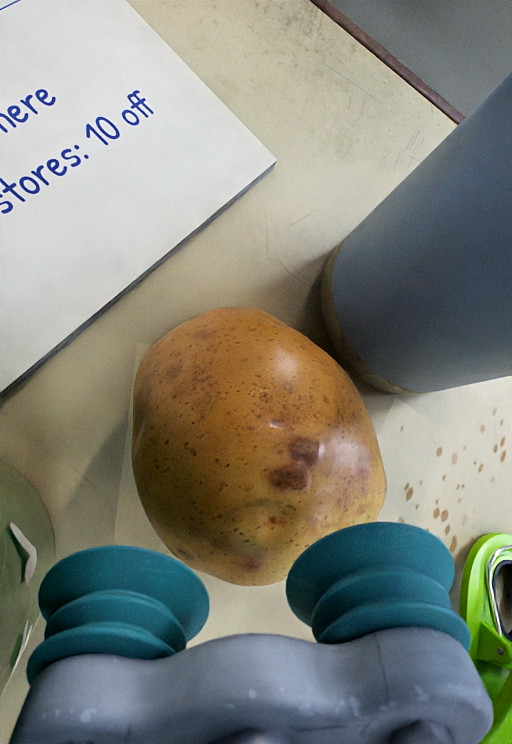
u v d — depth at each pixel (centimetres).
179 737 5.8
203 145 17.8
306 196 19.5
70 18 17.1
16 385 14.7
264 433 9.6
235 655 5.9
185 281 17.2
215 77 19.2
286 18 21.0
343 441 10.3
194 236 17.6
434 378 15.0
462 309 11.4
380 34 37.3
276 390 10.0
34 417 14.7
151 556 7.5
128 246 16.1
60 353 15.3
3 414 14.5
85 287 15.4
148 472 10.6
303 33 21.1
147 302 16.6
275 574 10.3
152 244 16.4
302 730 5.8
